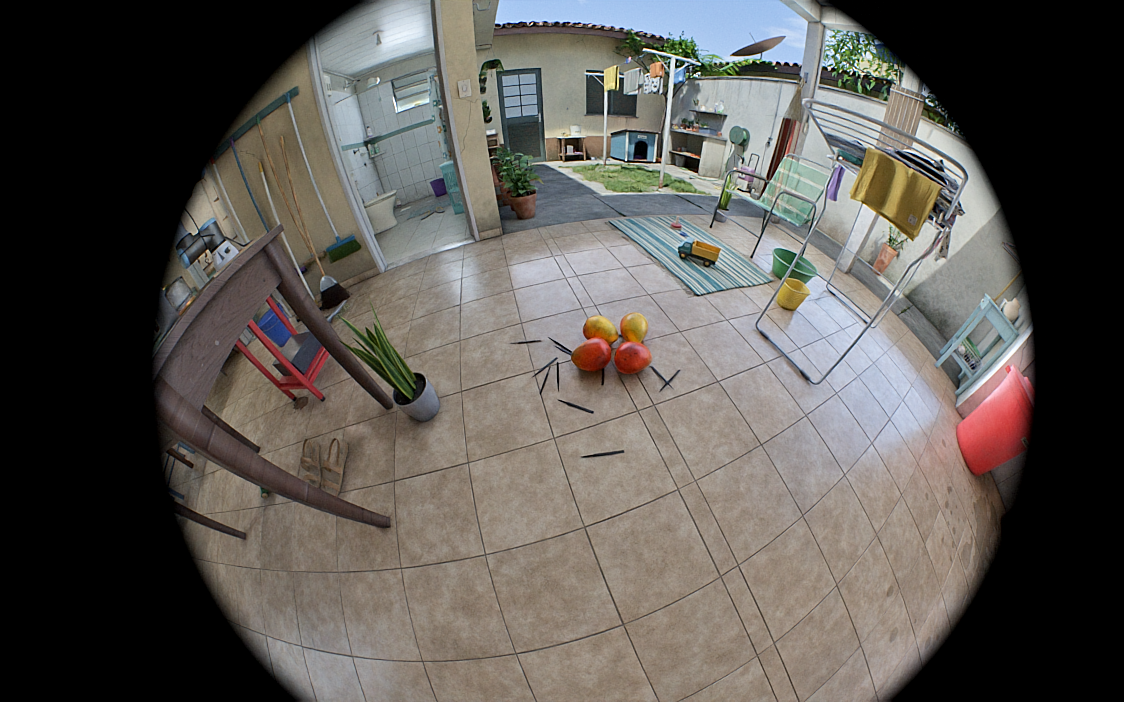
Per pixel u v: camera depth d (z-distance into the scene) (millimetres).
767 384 965
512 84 3031
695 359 1044
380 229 2308
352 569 498
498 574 571
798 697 254
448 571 559
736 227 2103
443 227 2094
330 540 536
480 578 559
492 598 527
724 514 671
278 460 670
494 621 486
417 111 2146
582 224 1930
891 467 676
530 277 1419
